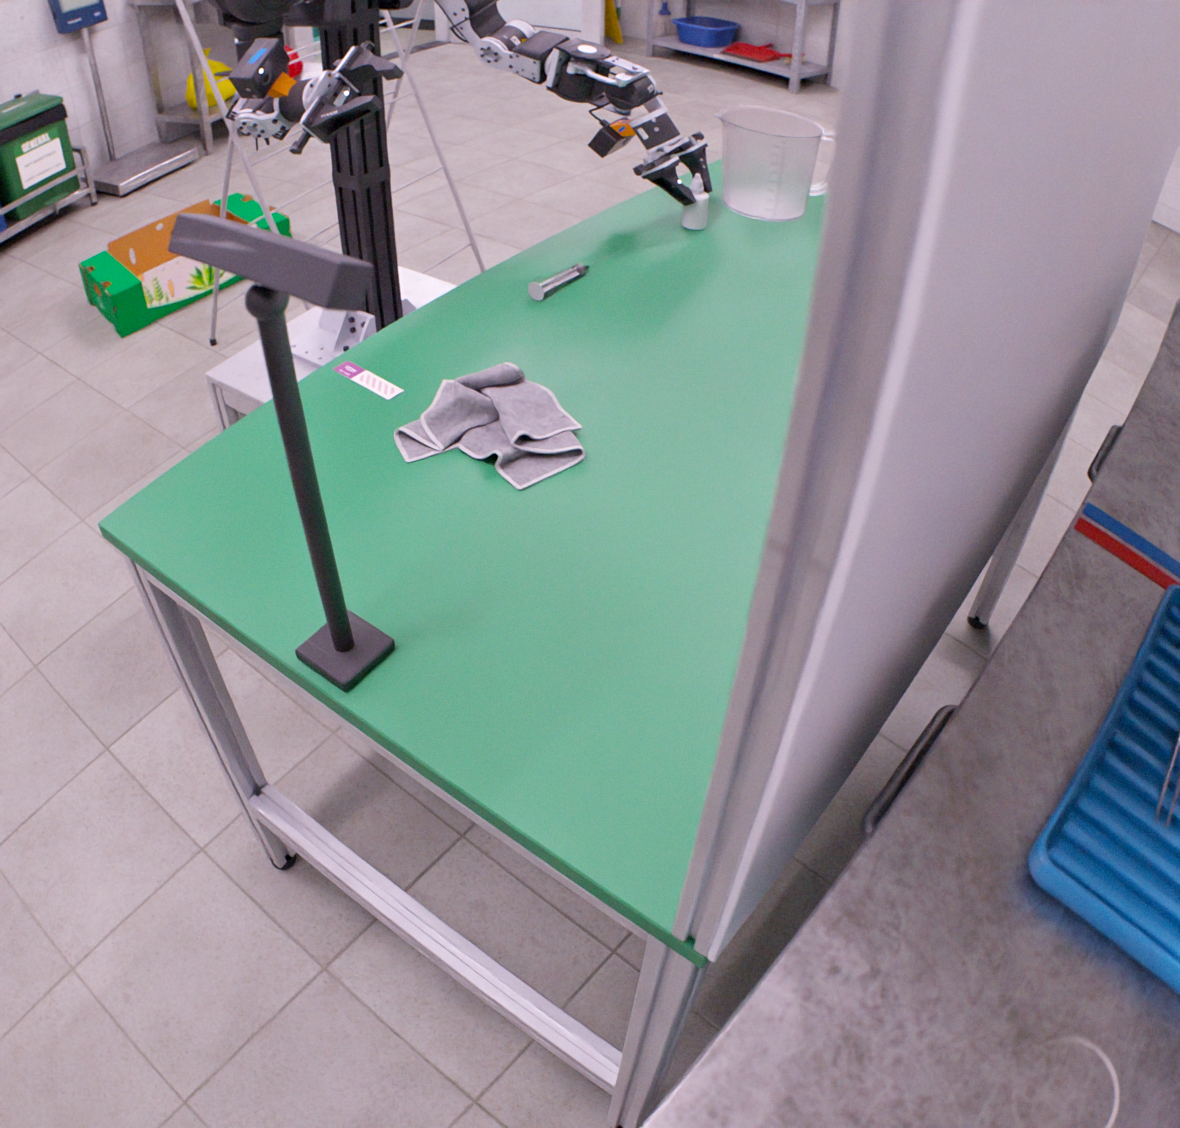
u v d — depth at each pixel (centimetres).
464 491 91.4
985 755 52.6
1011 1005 43.9
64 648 175.3
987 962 45.3
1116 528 64.5
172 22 312.0
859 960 45.7
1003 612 180.5
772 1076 42.4
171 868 148.3
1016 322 39.6
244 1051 131.3
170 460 207.8
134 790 156.7
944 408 34.3
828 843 151.3
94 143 326.9
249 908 144.6
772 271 118.9
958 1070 42.1
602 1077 108.7
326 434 97.1
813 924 46.9
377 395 101.0
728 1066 42.8
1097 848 47.6
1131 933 43.6
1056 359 61.7
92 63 292.7
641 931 71.2
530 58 111.2
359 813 154.6
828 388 29.6
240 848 150.6
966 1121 40.5
